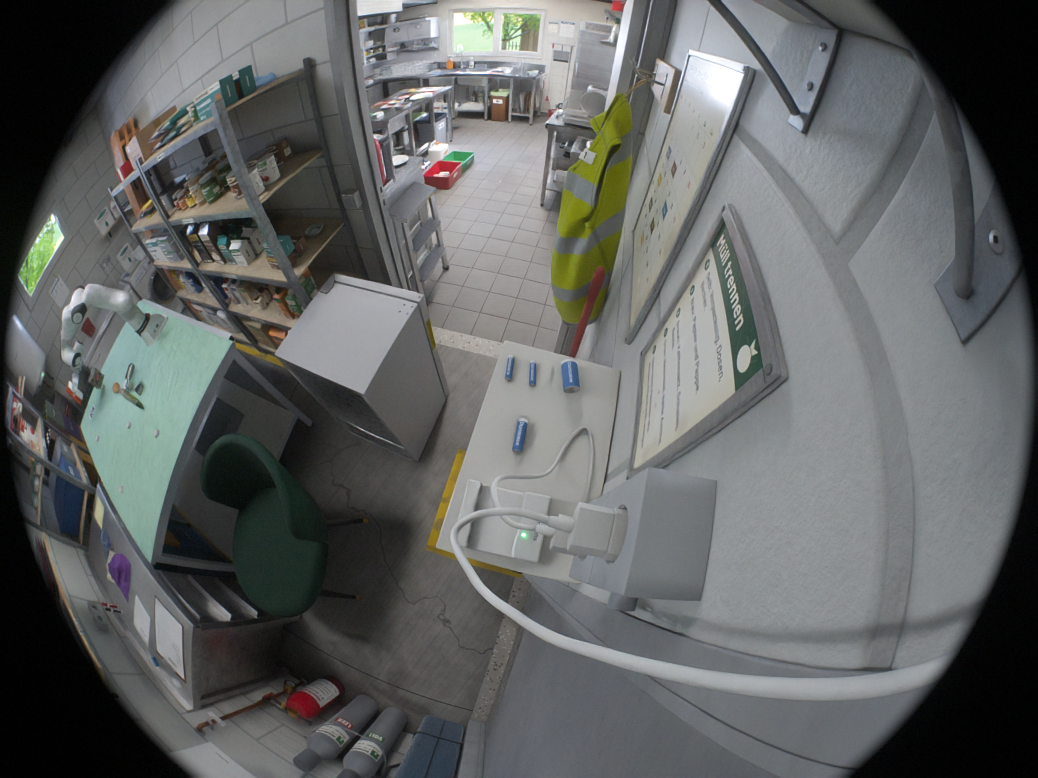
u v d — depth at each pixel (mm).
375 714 994
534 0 2562
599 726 260
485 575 1500
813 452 99
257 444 904
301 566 983
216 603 737
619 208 694
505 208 2931
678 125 373
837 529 71
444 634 1320
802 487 100
